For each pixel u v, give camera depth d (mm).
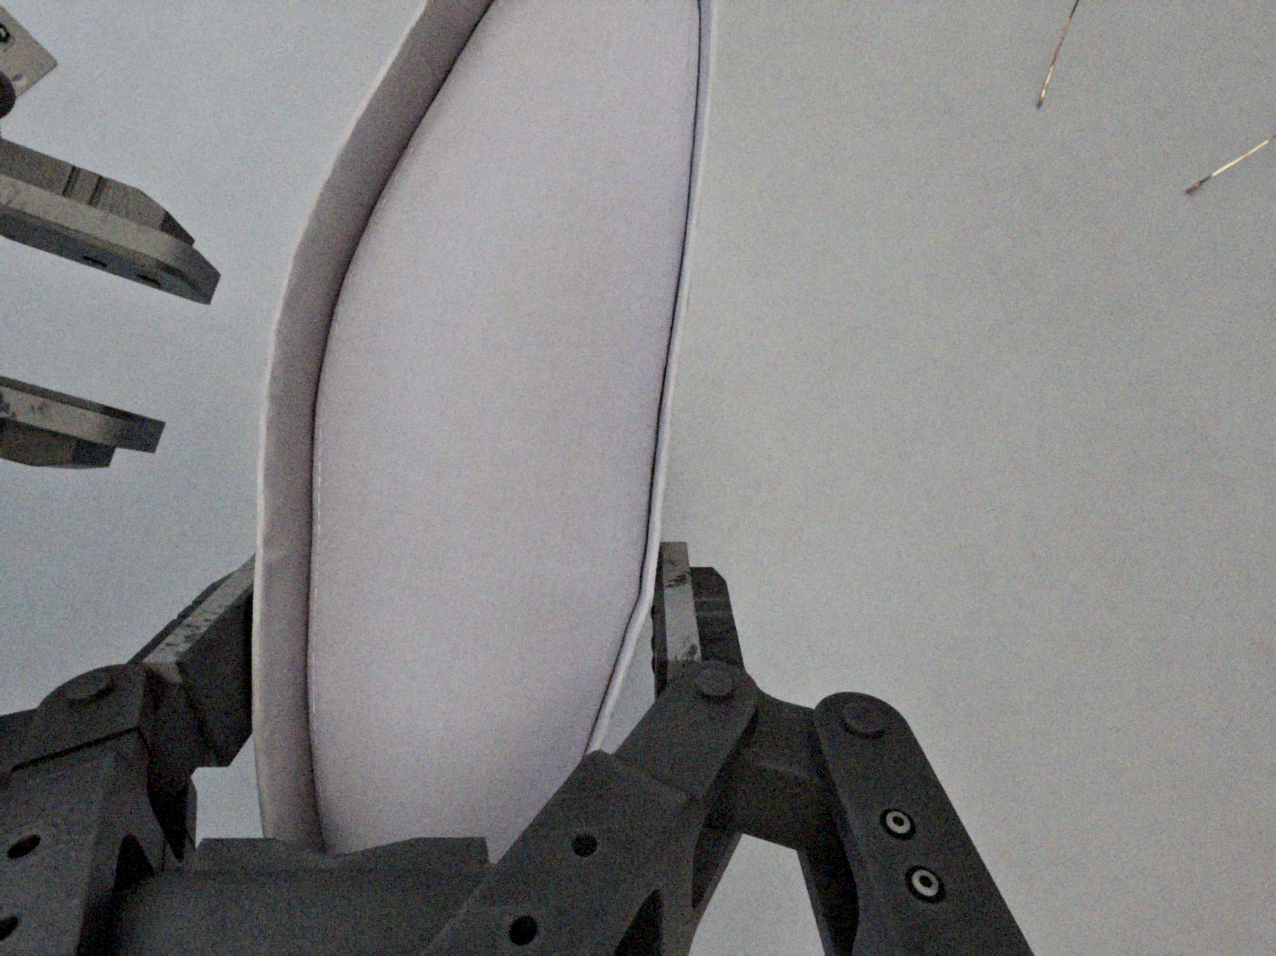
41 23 410
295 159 386
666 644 97
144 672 91
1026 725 317
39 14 411
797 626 329
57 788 68
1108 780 311
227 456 358
